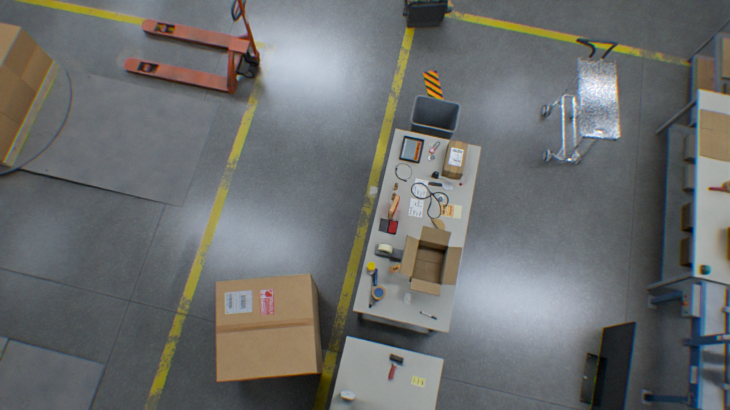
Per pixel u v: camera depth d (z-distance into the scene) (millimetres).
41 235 4998
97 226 5029
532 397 4553
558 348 4686
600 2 5898
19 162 5158
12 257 4927
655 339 4713
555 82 5560
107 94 5417
